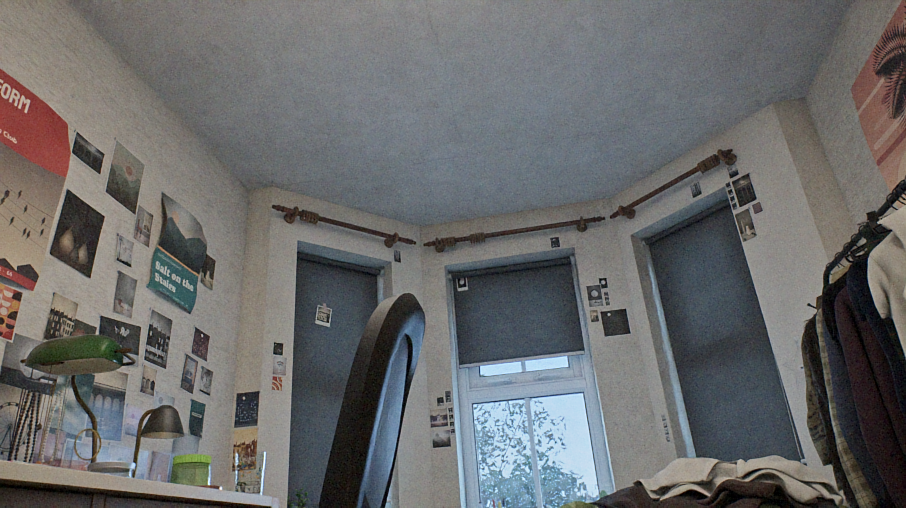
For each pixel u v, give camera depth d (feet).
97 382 6.701
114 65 7.760
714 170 10.271
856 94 8.047
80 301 6.636
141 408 7.331
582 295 11.381
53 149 6.477
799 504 5.710
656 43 8.332
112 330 7.045
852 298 6.102
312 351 10.593
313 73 8.426
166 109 8.757
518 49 8.266
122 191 7.555
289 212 10.593
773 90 9.393
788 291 8.896
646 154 10.753
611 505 6.193
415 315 2.355
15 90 6.135
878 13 7.357
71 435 6.243
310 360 10.506
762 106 9.734
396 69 8.460
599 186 11.631
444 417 10.960
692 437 10.089
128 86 7.978
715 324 10.147
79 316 6.592
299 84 8.604
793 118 9.485
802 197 8.992
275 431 9.305
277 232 10.614
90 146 7.108
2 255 5.713
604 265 11.516
